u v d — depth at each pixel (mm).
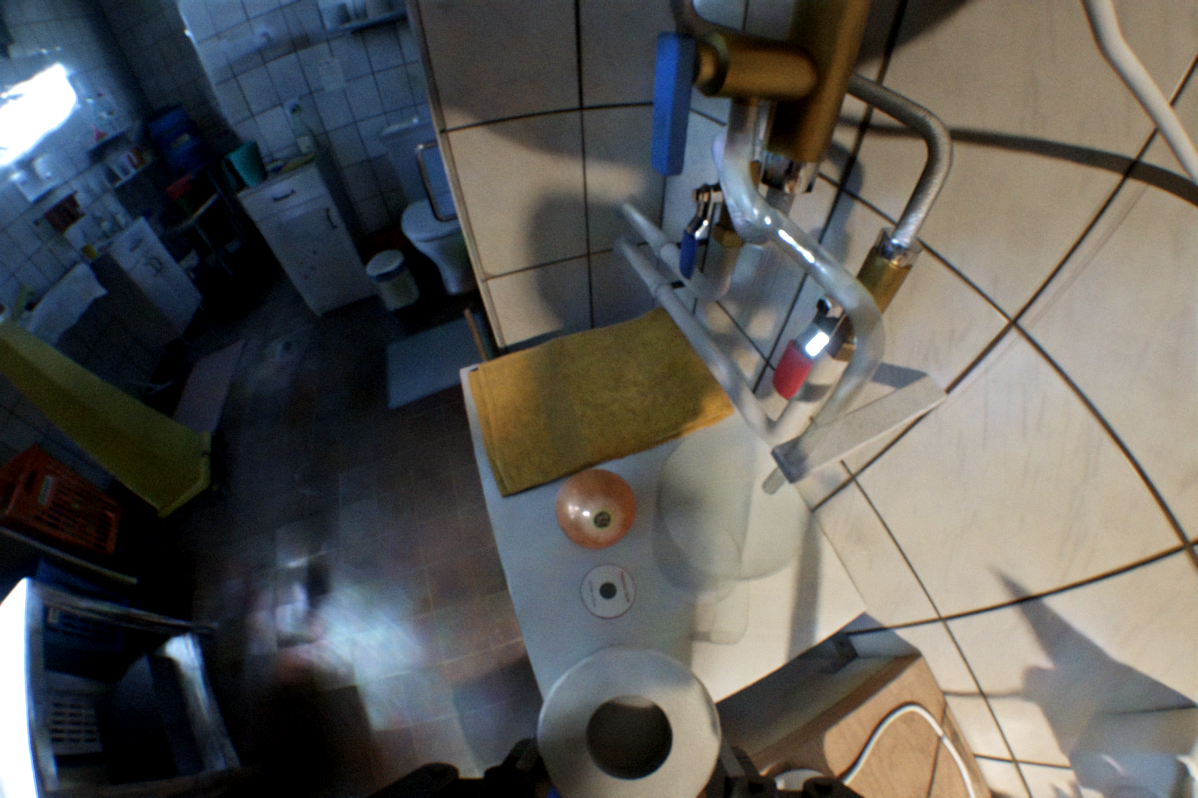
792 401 281
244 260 2308
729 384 371
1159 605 82
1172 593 76
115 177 1199
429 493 1219
